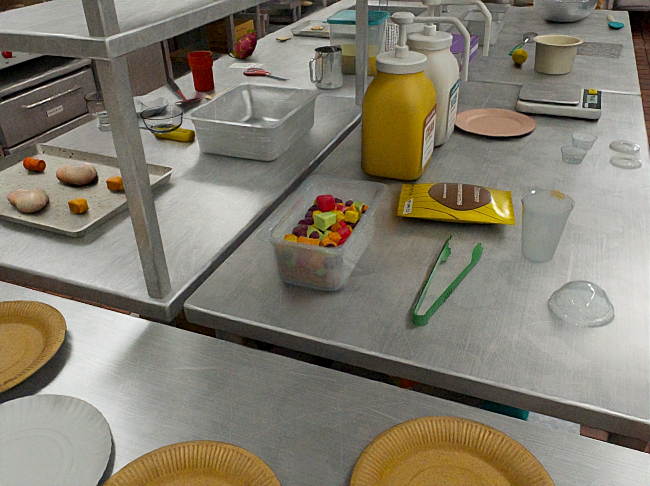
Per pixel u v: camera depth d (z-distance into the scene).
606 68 2.106
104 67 0.795
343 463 0.708
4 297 1.015
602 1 4.193
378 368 0.883
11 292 1.027
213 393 0.811
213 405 0.792
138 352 0.886
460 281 0.996
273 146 1.452
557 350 0.866
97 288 1.034
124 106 0.824
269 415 0.774
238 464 0.689
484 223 1.154
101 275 1.064
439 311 0.951
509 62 2.207
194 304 0.984
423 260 1.079
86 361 0.872
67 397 0.797
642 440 0.769
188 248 1.136
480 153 1.489
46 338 0.906
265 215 1.275
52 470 0.709
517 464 0.682
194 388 0.819
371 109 1.289
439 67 1.420
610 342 0.878
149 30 0.840
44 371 0.856
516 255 1.085
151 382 0.832
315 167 1.497
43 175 1.440
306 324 0.932
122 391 0.818
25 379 0.843
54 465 0.715
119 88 0.808
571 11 2.683
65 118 3.313
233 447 0.705
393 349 0.877
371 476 0.673
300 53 2.404
